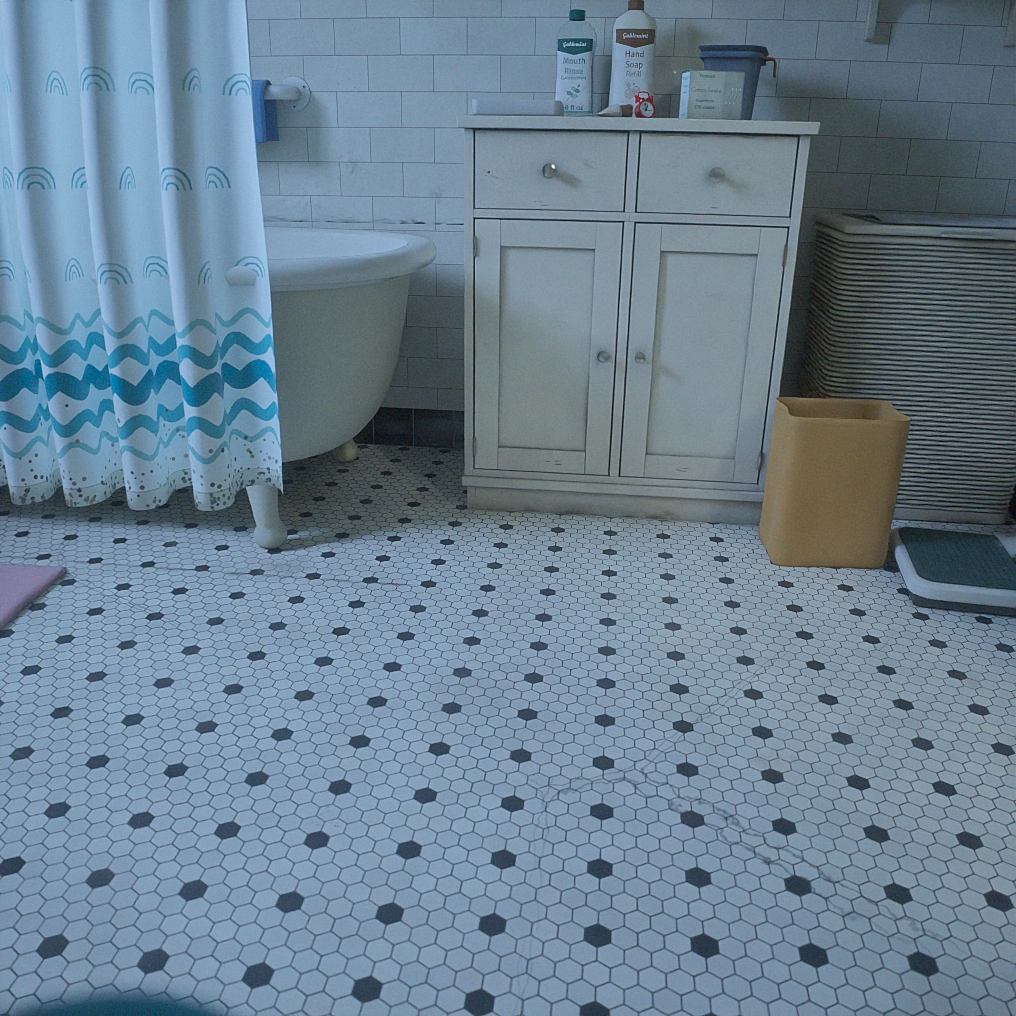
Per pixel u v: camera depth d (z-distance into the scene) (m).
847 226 1.713
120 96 1.334
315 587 1.617
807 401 1.735
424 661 1.392
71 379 1.466
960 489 1.905
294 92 2.047
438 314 2.247
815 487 1.657
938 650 1.439
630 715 1.267
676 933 0.911
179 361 1.452
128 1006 0.114
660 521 1.923
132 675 1.340
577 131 1.655
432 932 0.909
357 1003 0.829
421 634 1.468
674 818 1.071
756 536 1.856
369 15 2.006
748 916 0.932
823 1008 0.828
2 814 1.053
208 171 1.423
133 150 1.402
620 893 0.961
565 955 0.885
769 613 1.549
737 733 1.230
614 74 1.909
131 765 1.145
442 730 1.228
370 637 1.457
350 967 0.867
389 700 1.293
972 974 0.862
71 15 1.374
